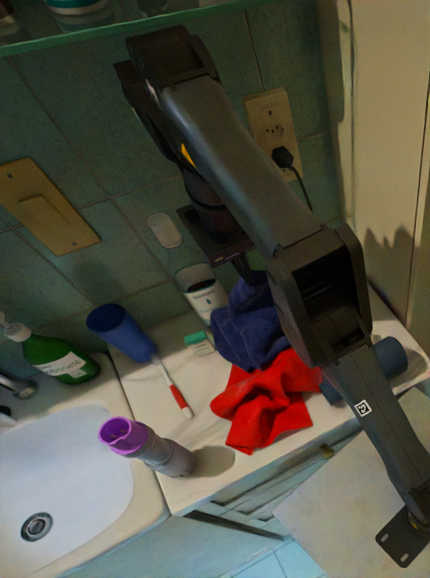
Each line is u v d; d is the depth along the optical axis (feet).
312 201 2.198
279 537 3.935
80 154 1.478
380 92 1.412
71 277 1.823
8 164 1.375
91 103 1.375
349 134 1.769
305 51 1.595
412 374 2.182
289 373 1.873
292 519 1.762
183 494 1.842
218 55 1.456
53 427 2.103
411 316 2.232
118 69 1.016
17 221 1.537
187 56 0.862
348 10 1.335
